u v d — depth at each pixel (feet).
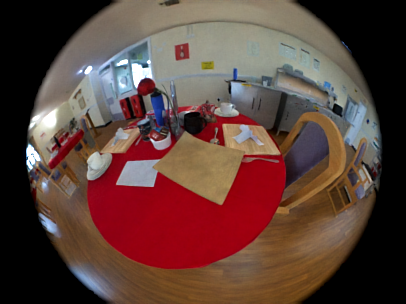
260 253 1.844
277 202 0.804
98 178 1.045
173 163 1.241
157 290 0.991
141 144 1.603
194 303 0.773
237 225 0.710
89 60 2.674
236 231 0.672
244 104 5.228
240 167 1.172
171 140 1.631
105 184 0.984
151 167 1.215
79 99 6.798
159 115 1.858
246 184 1.000
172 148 1.424
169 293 0.983
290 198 1.072
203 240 0.637
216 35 4.111
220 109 2.310
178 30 3.942
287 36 2.612
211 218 0.774
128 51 4.898
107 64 5.345
